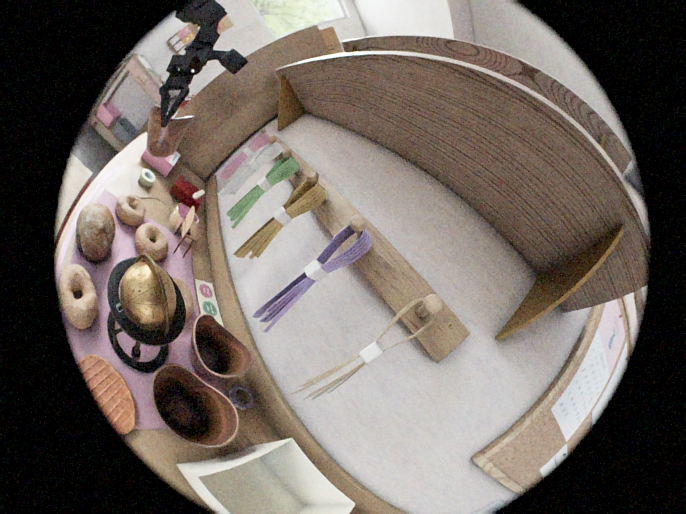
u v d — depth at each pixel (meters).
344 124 0.427
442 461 0.123
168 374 0.096
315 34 0.391
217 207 0.492
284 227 0.366
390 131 0.303
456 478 0.089
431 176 0.309
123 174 0.158
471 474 0.082
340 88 0.294
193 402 0.119
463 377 0.182
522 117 0.088
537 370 0.136
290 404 0.230
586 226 0.074
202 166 0.587
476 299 0.217
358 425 0.193
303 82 0.374
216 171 0.651
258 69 0.424
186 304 0.226
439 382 0.191
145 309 0.088
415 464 0.135
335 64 0.229
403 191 0.314
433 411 0.174
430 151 0.258
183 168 0.474
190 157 0.516
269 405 0.222
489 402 0.150
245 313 0.320
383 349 0.185
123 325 0.061
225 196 0.513
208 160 0.589
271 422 0.208
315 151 0.437
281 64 0.457
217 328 0.230
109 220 0.092
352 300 0.272
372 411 0.199
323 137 0.455
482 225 0.250
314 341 0.264
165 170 0.328
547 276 0.156
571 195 0.082
